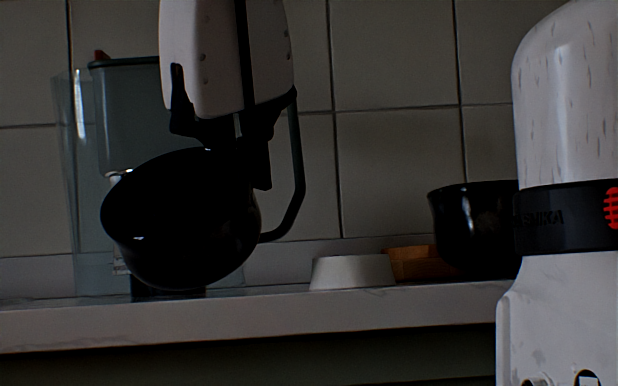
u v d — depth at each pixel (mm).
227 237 978
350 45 1544
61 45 1512
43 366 921
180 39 951
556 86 658
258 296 908
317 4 1545
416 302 917
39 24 1512
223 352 934
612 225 614
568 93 654
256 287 1401
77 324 894
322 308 911
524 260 685
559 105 657
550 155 661
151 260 976
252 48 977
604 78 645
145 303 900
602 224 632
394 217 1533
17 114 1501
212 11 947
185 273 978
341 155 1533
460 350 950
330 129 1535
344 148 1534
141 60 1328
